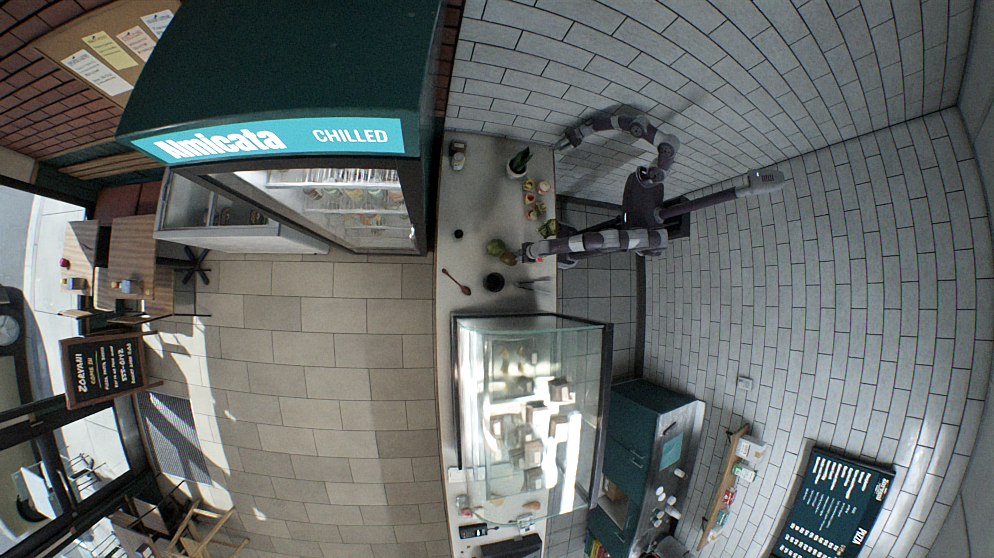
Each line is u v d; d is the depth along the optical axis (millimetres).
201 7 188
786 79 634
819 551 543
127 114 156
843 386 832
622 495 2290
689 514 1685
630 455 2026
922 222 439
